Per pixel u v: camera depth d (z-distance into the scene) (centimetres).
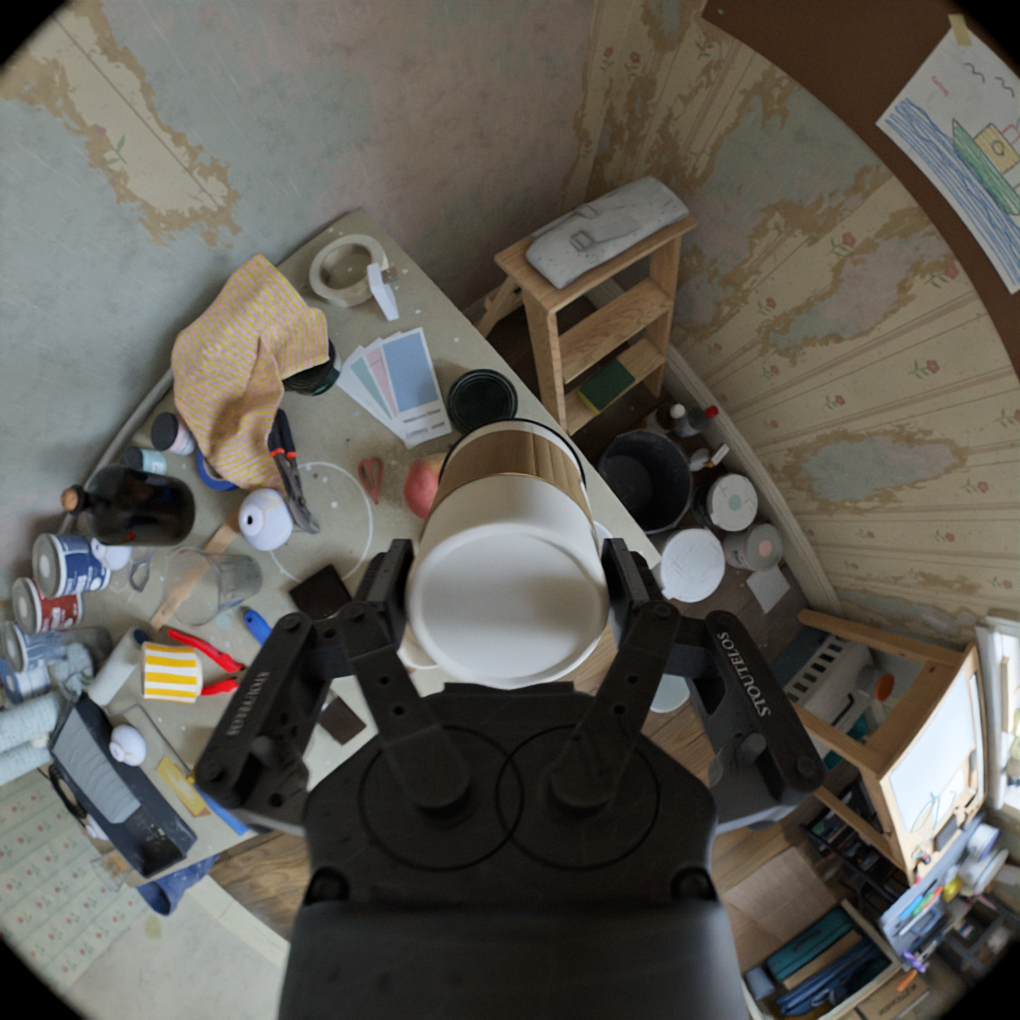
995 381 31.5
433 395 49.4
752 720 7.4
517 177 70.8
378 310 50.2
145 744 46.7
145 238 30.5
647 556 49.5
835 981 71.2
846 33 15.7
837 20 14.8
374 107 37.1
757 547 114.2
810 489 97.1
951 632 62.9
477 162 60.1
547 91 49.6
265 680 8.2
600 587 12.2
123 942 49.0
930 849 49.5
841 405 69.4
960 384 38.6
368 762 6.8
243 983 75.7
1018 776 37.4
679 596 109.3
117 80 11.6
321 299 49.9
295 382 46.6
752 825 6.5
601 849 5.3
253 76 22.4
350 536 49.0
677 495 111.6
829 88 25.0
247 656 48.0
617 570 12.7
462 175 61.5
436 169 56.3
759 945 120.7
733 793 6.4
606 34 39.3
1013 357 26.1
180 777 46.4
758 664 8.7
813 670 108.0
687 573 109.9
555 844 5.4
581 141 68.6
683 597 109.4
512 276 61.9
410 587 12.3
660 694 122.4
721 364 99.7
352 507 49.1
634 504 129.3
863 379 59.6
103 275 29.0
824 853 122.1
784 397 85.5
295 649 9.2
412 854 5.2
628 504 129.2
